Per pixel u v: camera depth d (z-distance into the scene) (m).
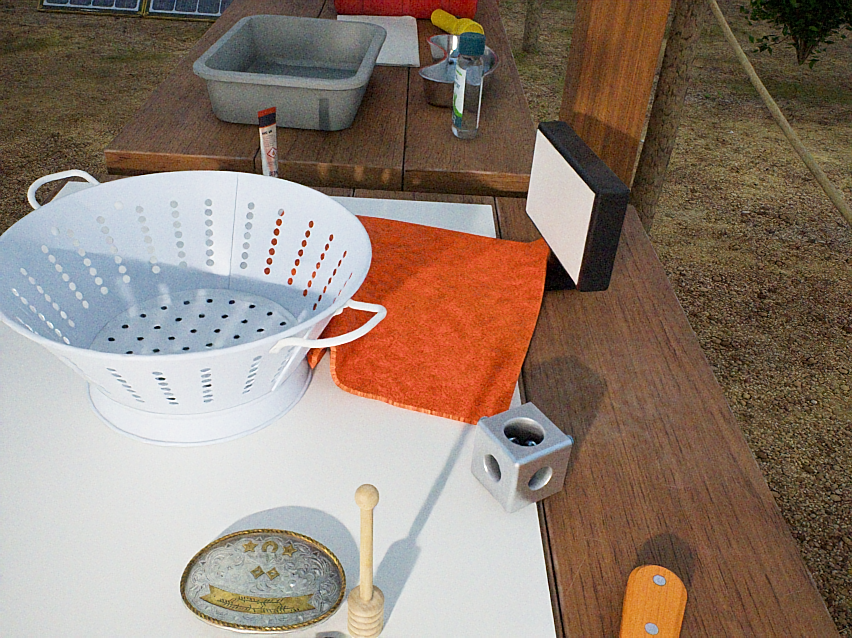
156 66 3.664
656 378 0.656
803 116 3.630
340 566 0.464
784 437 1.781
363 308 0.511
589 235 0.663
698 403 0.632
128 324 0.633
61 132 2.962
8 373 0.606
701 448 0.589
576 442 0.586
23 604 0.443
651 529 0.521
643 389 0.643
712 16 5.190
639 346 0.692
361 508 0.388
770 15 4.230
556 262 0.756
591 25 0.842
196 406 0.529
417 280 0.746
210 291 0.670
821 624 0.468
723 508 0.540
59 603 0.445
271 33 1.261
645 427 0.604
